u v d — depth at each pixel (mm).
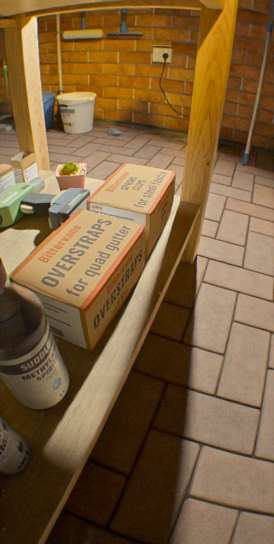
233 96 1609
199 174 723
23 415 353
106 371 416
